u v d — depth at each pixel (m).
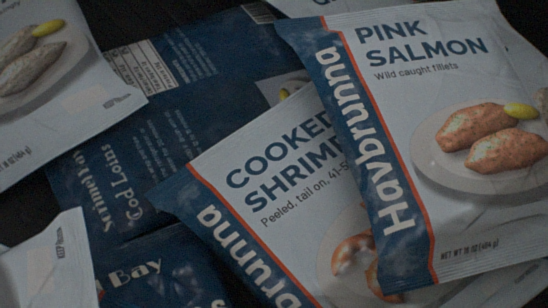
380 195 0.529
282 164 0.579
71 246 0.478
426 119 0.560
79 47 0.633
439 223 0.522
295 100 0.611
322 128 0.592
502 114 0.577
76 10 0.668
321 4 0.719
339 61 0.576
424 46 0.594
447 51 0.598
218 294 0.558
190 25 0.723
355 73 0.572
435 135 0.554
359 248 0.556
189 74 0.681
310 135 0.589
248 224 0.565
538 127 0.580
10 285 0.452
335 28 0.609
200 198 0.578
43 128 0.615
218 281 0.571
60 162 0.648
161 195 0.587
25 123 0.614
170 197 0.586
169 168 0.627
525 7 0.759
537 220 0.544
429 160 0.542
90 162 0.633
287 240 0.558
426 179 0.534
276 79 0.686
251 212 0.568
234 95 0.669
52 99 0.614
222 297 0.557
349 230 0.560
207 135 0.642
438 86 0.577
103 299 0.490
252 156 0.587
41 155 0.618
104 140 0.642
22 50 0.648
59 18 0.653
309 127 0.593
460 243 0.529
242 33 0.713
